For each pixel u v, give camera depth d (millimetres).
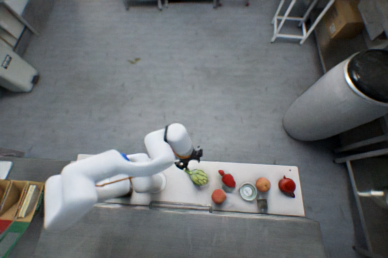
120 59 2458
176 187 1006
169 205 975
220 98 2192
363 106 1167
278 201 964
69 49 2552
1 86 2282
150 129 2077
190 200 980
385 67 1162
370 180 1619
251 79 2275
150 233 830
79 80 2356
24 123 2158
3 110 2231
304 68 2308
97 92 2280
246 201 969
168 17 2715
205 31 2590
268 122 2061
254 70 2322
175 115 2130
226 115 2109
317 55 2374
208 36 2554
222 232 822
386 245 1442
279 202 962
